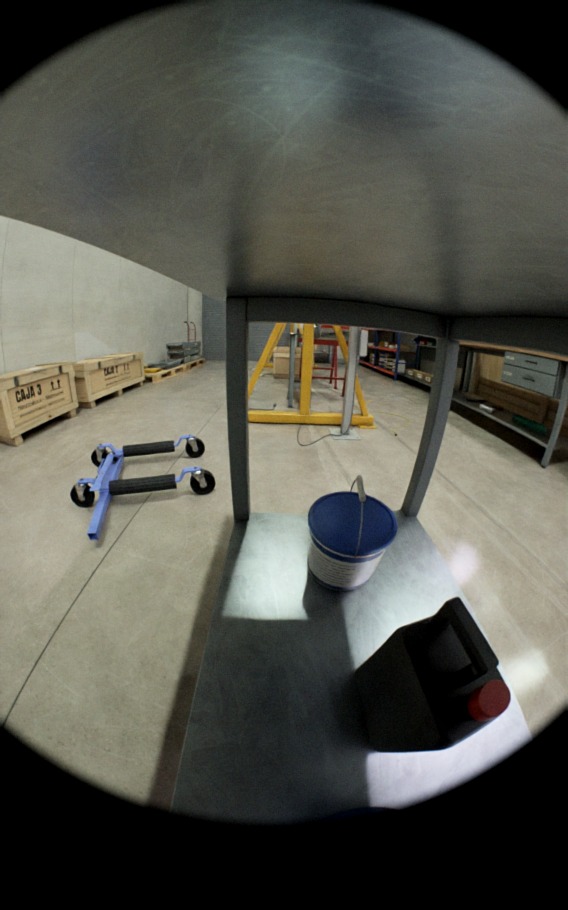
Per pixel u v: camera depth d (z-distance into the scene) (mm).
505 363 1589
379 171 78
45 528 677
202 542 807
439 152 51
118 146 51
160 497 1040
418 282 274
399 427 2009
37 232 1453
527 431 1383
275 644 338
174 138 57
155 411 2279
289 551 593
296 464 1409
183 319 6413
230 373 578
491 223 87
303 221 151
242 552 584
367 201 110
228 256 239
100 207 96
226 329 547
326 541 426
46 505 807
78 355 2675
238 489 676
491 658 92
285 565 546
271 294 498
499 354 2131
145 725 177
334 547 411
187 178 90
